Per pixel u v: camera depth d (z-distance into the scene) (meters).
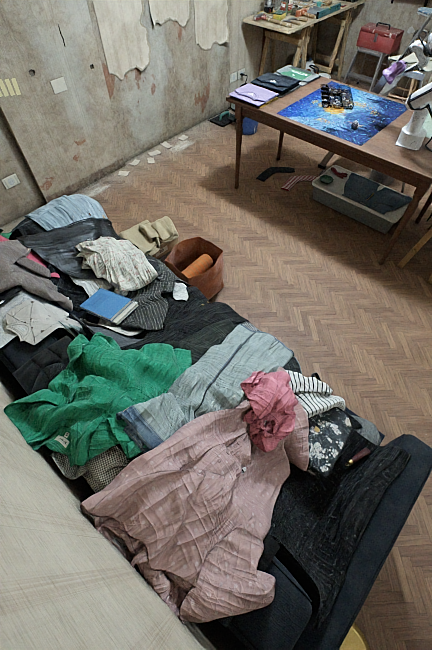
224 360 1.208
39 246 1.739
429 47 1.723
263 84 2.494
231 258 2.577
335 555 1.012
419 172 1.911
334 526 1.095
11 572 0.329
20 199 2.781
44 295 1.466
